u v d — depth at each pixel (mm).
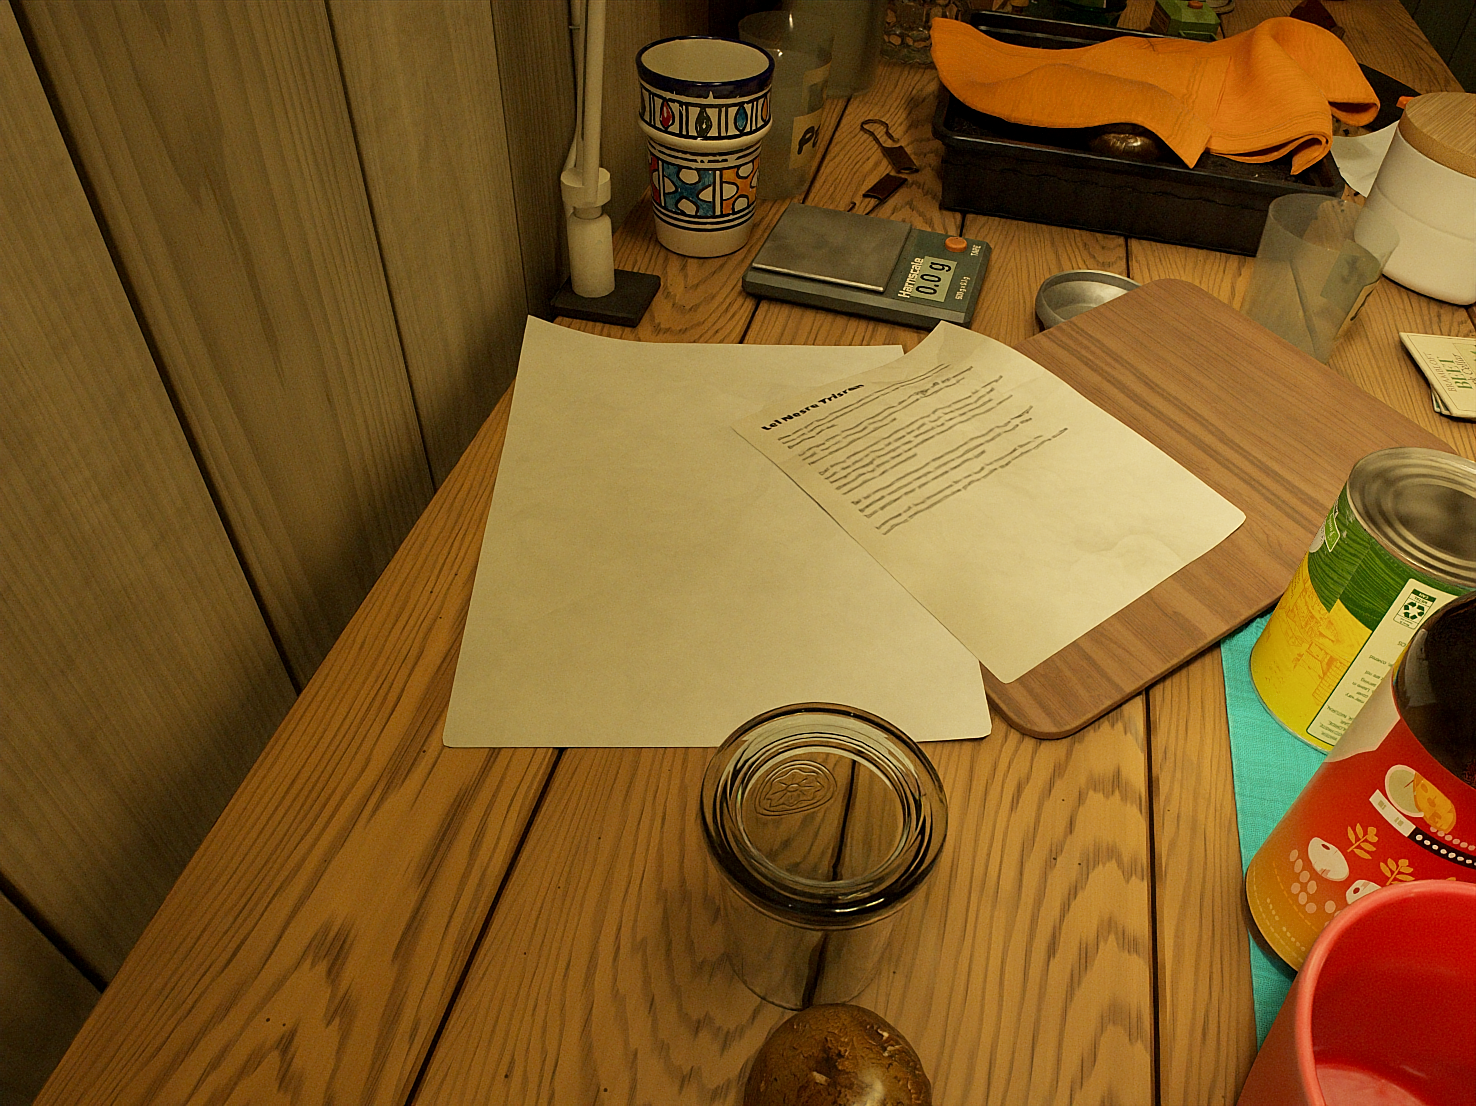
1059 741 418
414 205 480
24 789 314
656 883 370
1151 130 662
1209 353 558
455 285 536
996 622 449
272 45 362
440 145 493
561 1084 320
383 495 505
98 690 339
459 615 455
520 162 584
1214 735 423
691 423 554
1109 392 543
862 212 732
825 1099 280
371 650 439
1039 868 378
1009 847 384
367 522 494
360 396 467
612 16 677
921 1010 340
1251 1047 334
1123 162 671
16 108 267
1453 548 359
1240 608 446
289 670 456
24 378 287
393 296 480
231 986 336
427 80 469
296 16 371
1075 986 347
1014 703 422
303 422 427
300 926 352
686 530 496
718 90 592
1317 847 314
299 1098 313
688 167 630
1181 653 433
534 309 646
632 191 788
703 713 422
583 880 369
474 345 572
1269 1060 265
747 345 608
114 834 358
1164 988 348
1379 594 364
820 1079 284
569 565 477
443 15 471
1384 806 284
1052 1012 341
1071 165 688
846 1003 341
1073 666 432
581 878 370
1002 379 550
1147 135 678
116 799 356
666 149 628
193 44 324
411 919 356
